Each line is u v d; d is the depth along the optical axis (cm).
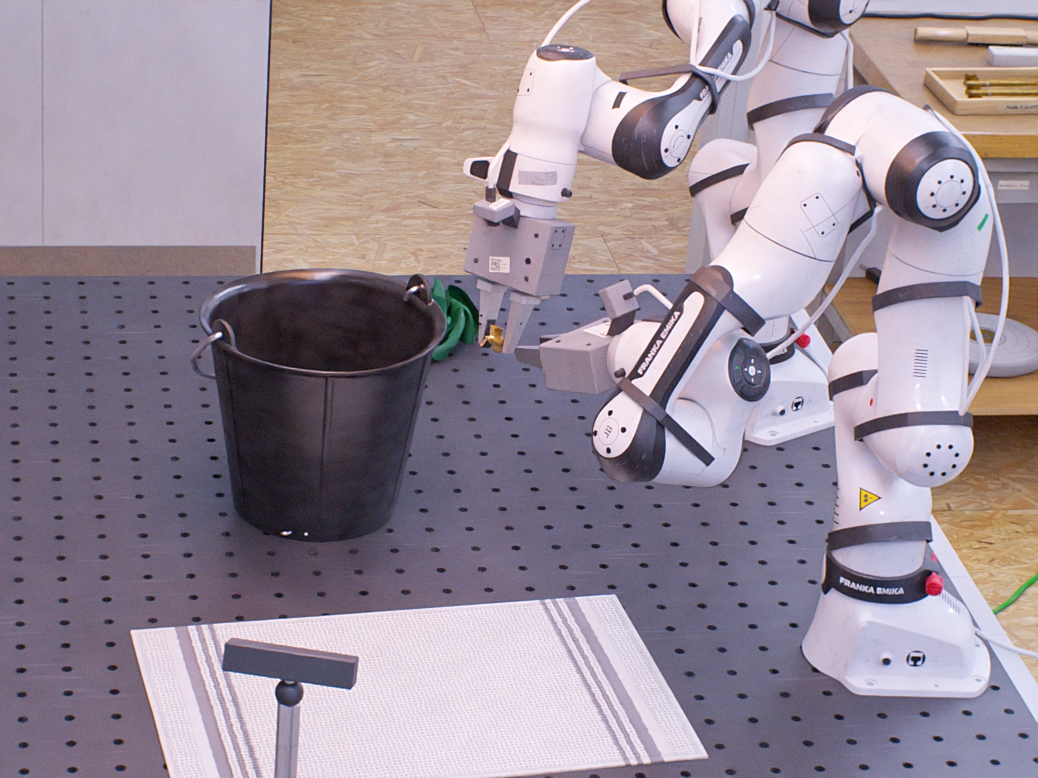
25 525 347.4
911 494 321.8
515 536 353.9
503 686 321.4
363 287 359.0
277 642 326.4
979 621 343.8
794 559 353.8
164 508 353.8
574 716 316.8
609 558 350.6
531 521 357.8
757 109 366.5
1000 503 545.9
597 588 343.7
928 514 322.9
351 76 736.6
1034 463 562.6
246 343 356.9
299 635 328.1
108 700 313.3
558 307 417.9
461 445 375.3
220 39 546.8
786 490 370.5
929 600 326.8
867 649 326.1
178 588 336.4
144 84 548.5
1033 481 555.4
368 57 750.8
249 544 347.2
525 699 319.2
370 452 343.2
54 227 559.0
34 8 537.7
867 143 298.7
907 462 308.8
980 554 526.8
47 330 398.0
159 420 375.5
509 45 767.9
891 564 322.5
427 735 311.1
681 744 313.2
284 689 258.9
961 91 520.7
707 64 331.9
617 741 312.8
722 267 299.2
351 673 256.8
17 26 538.8
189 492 358.1
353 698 316.8
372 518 350.5
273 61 742.6
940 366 309.9
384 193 665.6
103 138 552.2
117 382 384.8
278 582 339.4
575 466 372.3
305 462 341.7
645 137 325.5
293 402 336.7
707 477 307.5
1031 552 529.0
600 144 330.0
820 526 362.2
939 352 309.7
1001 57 536.3
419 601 337.8
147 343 396.5
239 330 355.3
